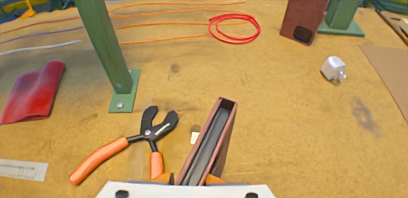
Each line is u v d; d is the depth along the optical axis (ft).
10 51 1.480
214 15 1.679
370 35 1.604
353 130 1.017
